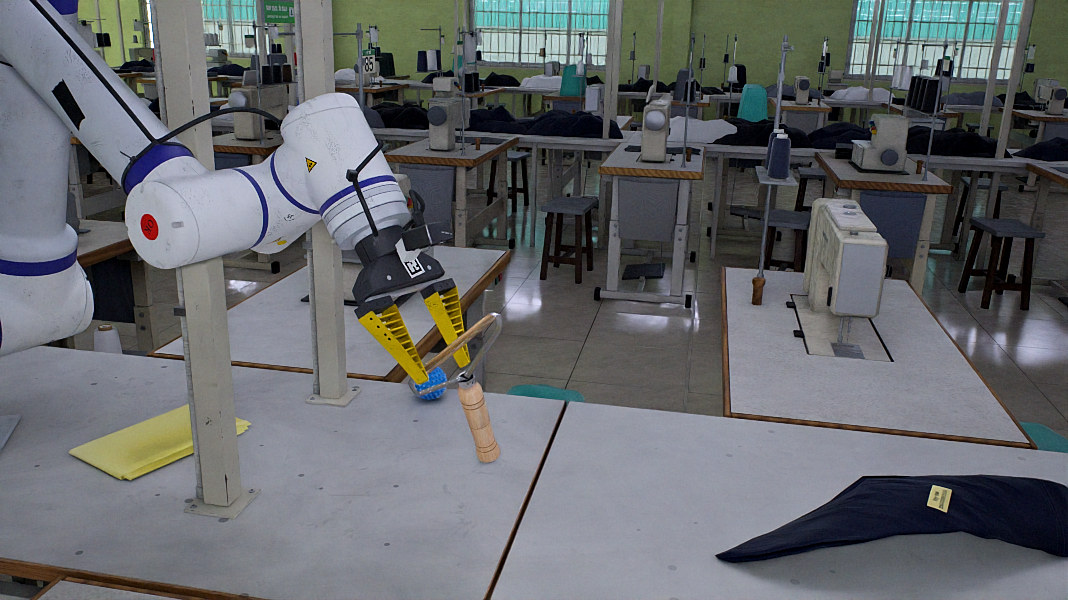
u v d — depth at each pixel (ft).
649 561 3.878
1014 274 18.459
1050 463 4.883
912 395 5.763
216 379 3.993
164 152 3.285
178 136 3.682
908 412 5.499
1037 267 19.089
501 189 19.081
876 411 5.501
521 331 14.167
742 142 18.503
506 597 3.606
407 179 7.945
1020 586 3.773
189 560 3.795
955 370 6.220
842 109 37.655
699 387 12.118
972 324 15.130
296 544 3.932
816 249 7.521
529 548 3.950
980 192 28.340
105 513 4.136
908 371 6.178
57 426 4.999
